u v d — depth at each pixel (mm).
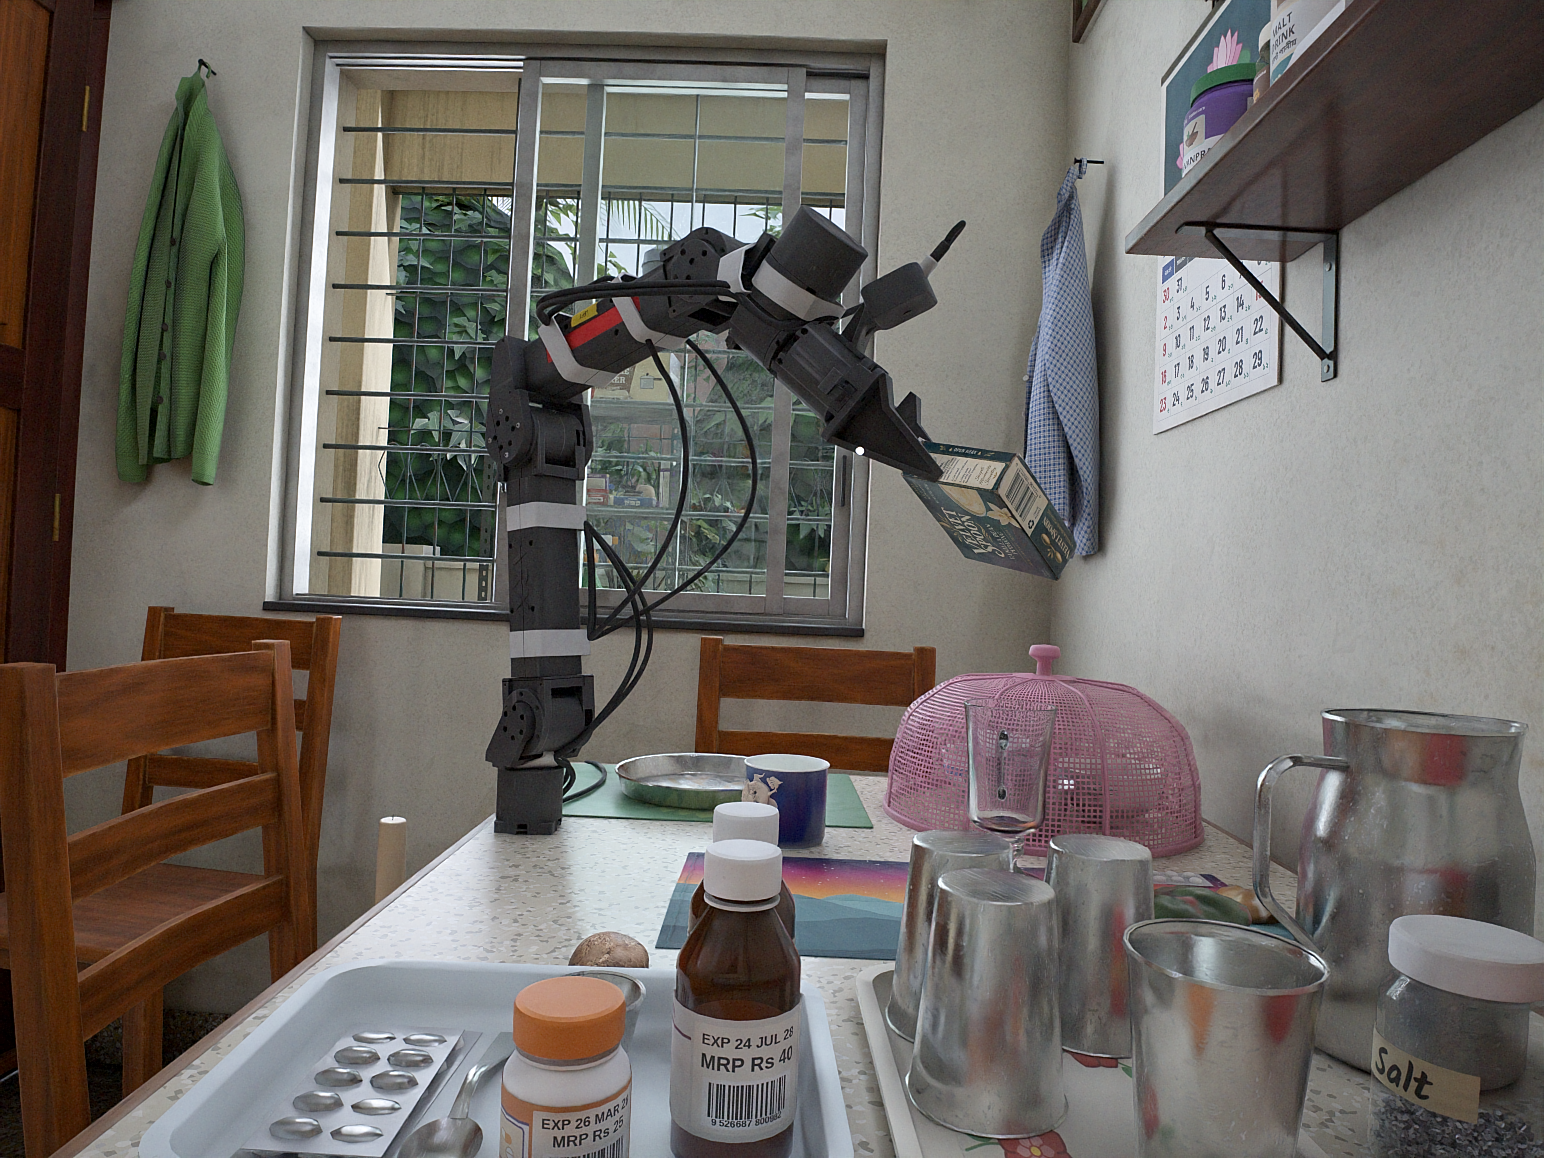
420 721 1816
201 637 1752
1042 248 1586
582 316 842
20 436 1702
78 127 1792
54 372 1773
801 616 1872
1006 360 1810
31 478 1731
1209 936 400
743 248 717
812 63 1873
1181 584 1201
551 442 885
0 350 1646
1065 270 1533
